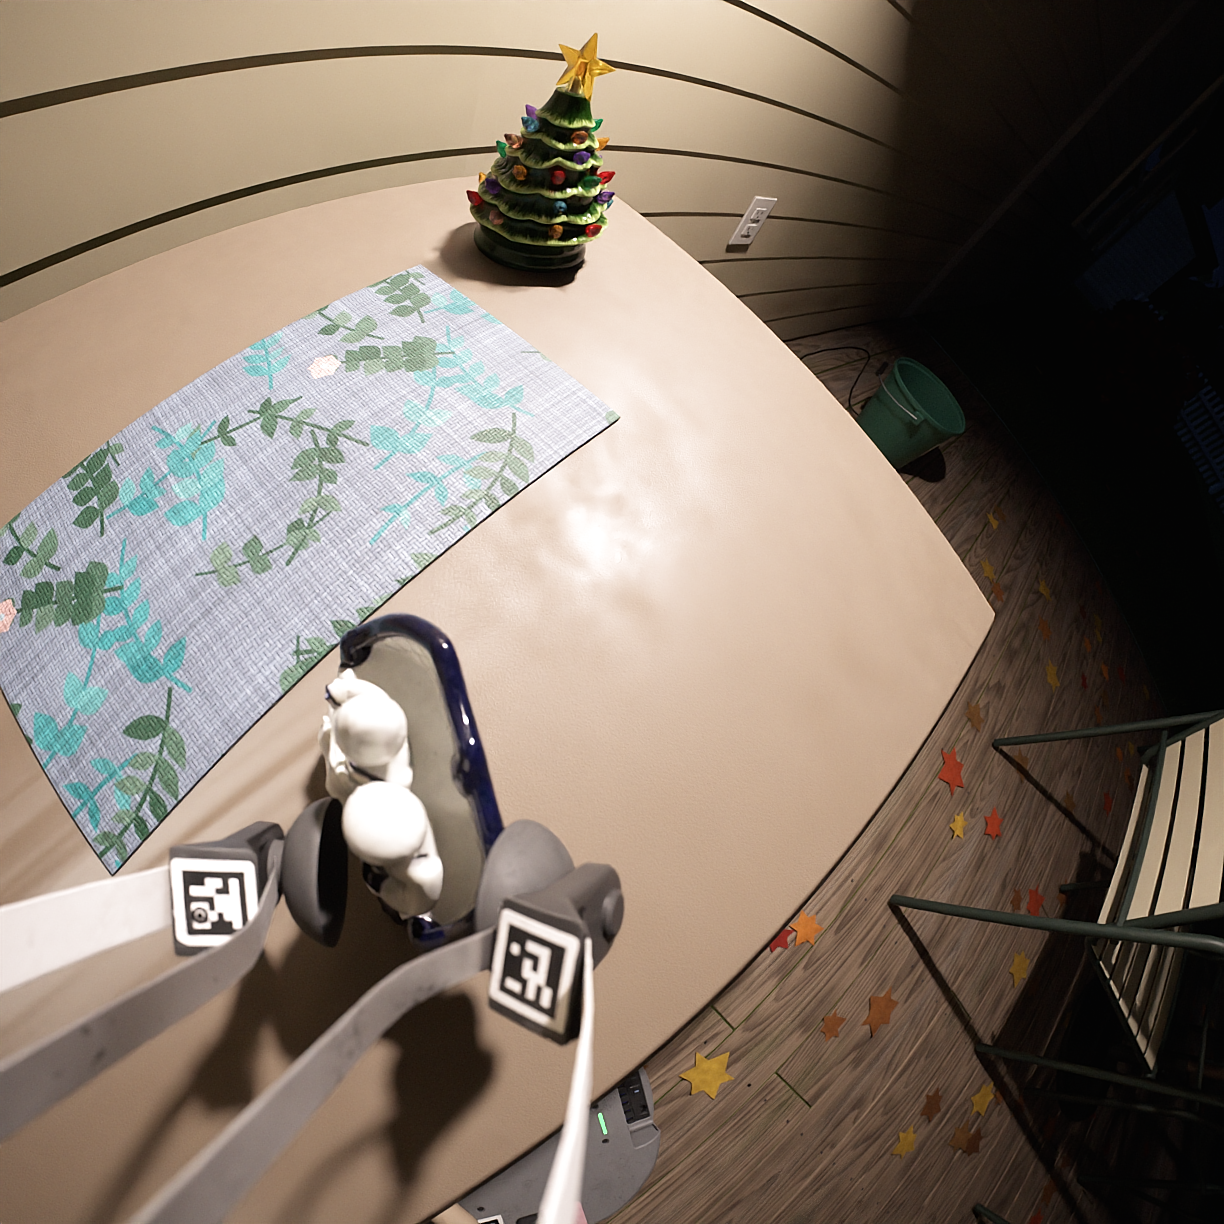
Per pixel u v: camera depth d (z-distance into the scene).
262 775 0.166
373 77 0.274
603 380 0.291
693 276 0.372
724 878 0.209
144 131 0.196
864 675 0.274
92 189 0.201
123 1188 0.081
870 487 0.337
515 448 0.251
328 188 0.350
